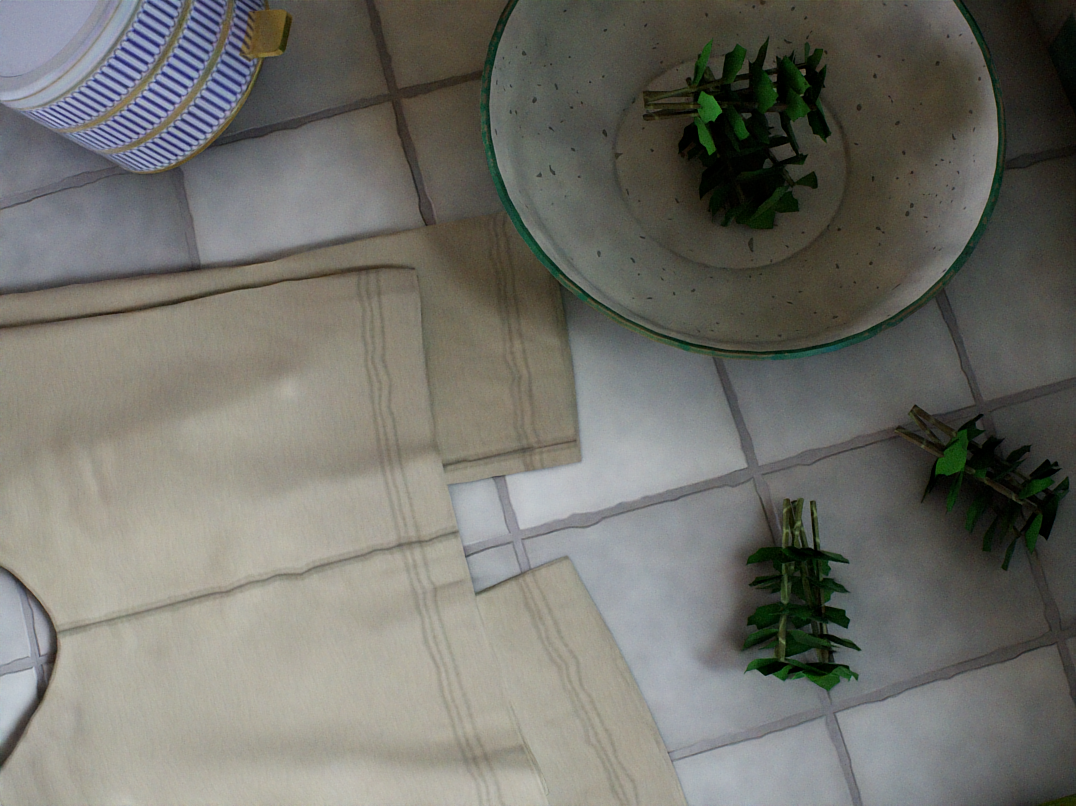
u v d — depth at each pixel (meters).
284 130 0.672
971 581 0.621
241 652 0.610
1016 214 0.663
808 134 0.665
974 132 0.622
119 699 0.603
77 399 0.630
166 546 0.613
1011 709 0.607
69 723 0.598
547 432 0.634
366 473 0.620
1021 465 0.634
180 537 0.612
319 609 0.615
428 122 0.673
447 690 0.604
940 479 0.632
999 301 0.653
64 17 0.570
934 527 0.627
